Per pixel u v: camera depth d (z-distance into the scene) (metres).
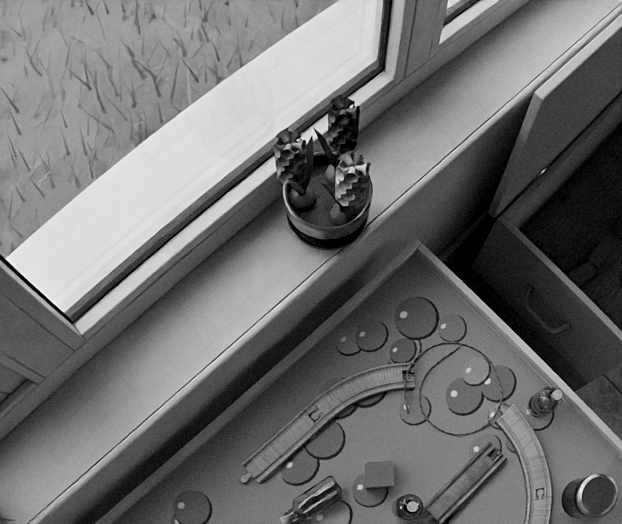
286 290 0.954
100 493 0.997
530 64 1.090
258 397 1.072
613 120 1.614
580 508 0.919
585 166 1.811
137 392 0.904
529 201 1.443
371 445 1.045
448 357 1.092
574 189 1.786
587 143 1.517
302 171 0.834
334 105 0.807
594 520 0.992
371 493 1.019
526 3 1.144
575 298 1.328
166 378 0.911
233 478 1.027
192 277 0.961
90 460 0.871
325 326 1.089
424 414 1.057
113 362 0.919
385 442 1.046
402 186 1.008
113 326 0.900
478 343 1.100
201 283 0.958
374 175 1.014
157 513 1.006
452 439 1.046
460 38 1.045
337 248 0.951
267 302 0.948
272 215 0.993
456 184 1.218
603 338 1.337
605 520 0.991
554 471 1.024
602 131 1.589
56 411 0.893
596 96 1.295
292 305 0.961
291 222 0.968
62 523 0.965
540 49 1.102
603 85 1.272
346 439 1.049
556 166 1.417
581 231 1.743
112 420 0.890
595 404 1.634
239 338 0.933
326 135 0.961
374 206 0.997
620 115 1.664
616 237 1.737
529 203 1.469
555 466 1.027
